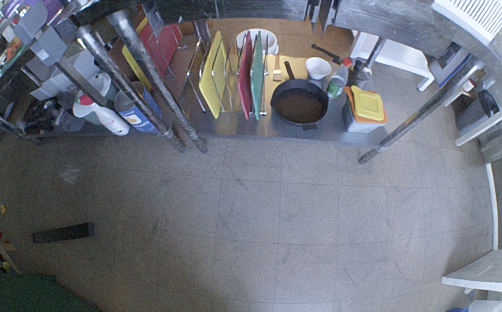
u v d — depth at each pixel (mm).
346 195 952
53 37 195
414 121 546
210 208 935
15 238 754
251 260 854
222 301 784
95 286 755
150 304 757
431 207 913
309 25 1420
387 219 904
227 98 846
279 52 1285
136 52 358
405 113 1128
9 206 851
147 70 422
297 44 1320
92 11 195
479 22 161
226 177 986
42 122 771
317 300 783
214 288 806
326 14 320
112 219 901
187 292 793
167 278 813
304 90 855
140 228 892
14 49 195
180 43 998
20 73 249
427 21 194
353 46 998
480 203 895
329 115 818
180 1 299
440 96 403
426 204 921
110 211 915
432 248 830
